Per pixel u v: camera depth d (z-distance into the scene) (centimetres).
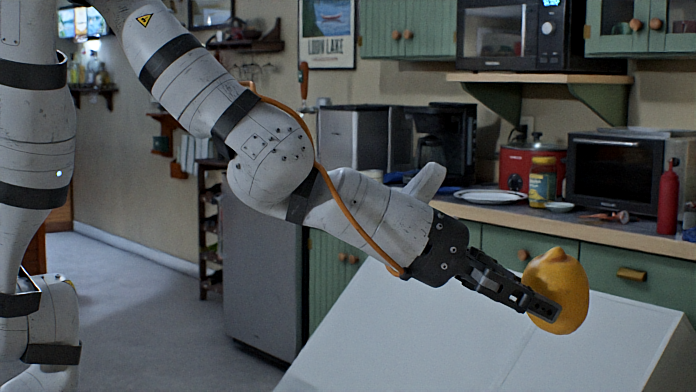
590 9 280.1
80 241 695.2
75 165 730.4
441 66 381.5
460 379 230.3
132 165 640.6
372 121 348.6
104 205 688.2
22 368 390.1
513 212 278.2
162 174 603.1
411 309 260.2
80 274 578.9
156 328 456.5
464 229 87.2
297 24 463.4
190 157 552.3
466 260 85.8
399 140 359.1
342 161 351.4
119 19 84.2
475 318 242.2
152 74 81.3
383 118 352.1
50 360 94.6
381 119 351.5
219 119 80.5
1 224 87.9
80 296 520.8
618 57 284.6
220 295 527.8
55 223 733.4
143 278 569.8
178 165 570.9
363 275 285.0
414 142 399.2
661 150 256.7
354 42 424.9
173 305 503.2
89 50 687.4
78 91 709.0
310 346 276.4
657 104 300.1
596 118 320.5
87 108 699.8
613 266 250.1
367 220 83.6
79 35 675.8
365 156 348.4
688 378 208.3
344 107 347.5
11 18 80.7
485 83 332.6
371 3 364.9
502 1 301.7
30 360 93.3
